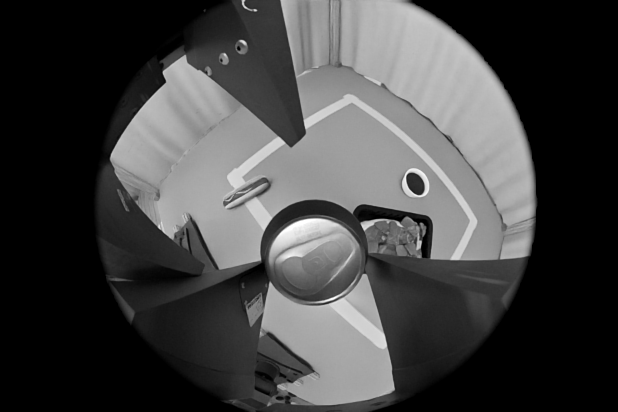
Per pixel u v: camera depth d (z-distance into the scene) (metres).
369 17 0.261
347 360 0.277
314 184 0.424
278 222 0.077
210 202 0.427
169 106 0.295
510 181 0.245
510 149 0.194
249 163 0.455
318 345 0.300
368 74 0.556
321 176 0.430
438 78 0.306
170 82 0.237
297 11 0.258
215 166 0.463
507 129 0.169
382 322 0.057
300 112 0.055
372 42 0.381
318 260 0.070
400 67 0.398
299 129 0.060
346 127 0.476
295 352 0.293
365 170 0.429
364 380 0.238
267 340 0.286
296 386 0.241
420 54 0.284
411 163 0.431
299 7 0.242
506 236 0.301
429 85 0.361
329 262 0.070
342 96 0.525
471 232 0.352
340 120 0.486
